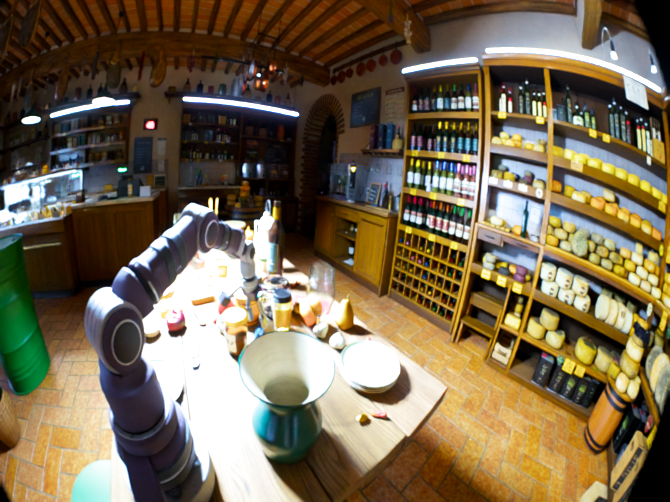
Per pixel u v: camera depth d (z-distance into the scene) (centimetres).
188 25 231.5
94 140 262.1
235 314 55.0
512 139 149.0
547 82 91.2
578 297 82.9
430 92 231.6
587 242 75.4
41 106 144.1
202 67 369.9
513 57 112.8
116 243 194.8
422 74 204.2
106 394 13.8
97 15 110.7
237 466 28.6
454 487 69.9
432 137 227.3
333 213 347.5
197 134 402.8
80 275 163.8
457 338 188.5
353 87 351.5
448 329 207.2
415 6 183.2
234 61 307.0
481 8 135.1
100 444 55.3
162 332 55.0
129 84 295.3
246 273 51.5
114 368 14.3
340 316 70.1
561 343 93.3
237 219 281.1
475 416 109.3
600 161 62.9
